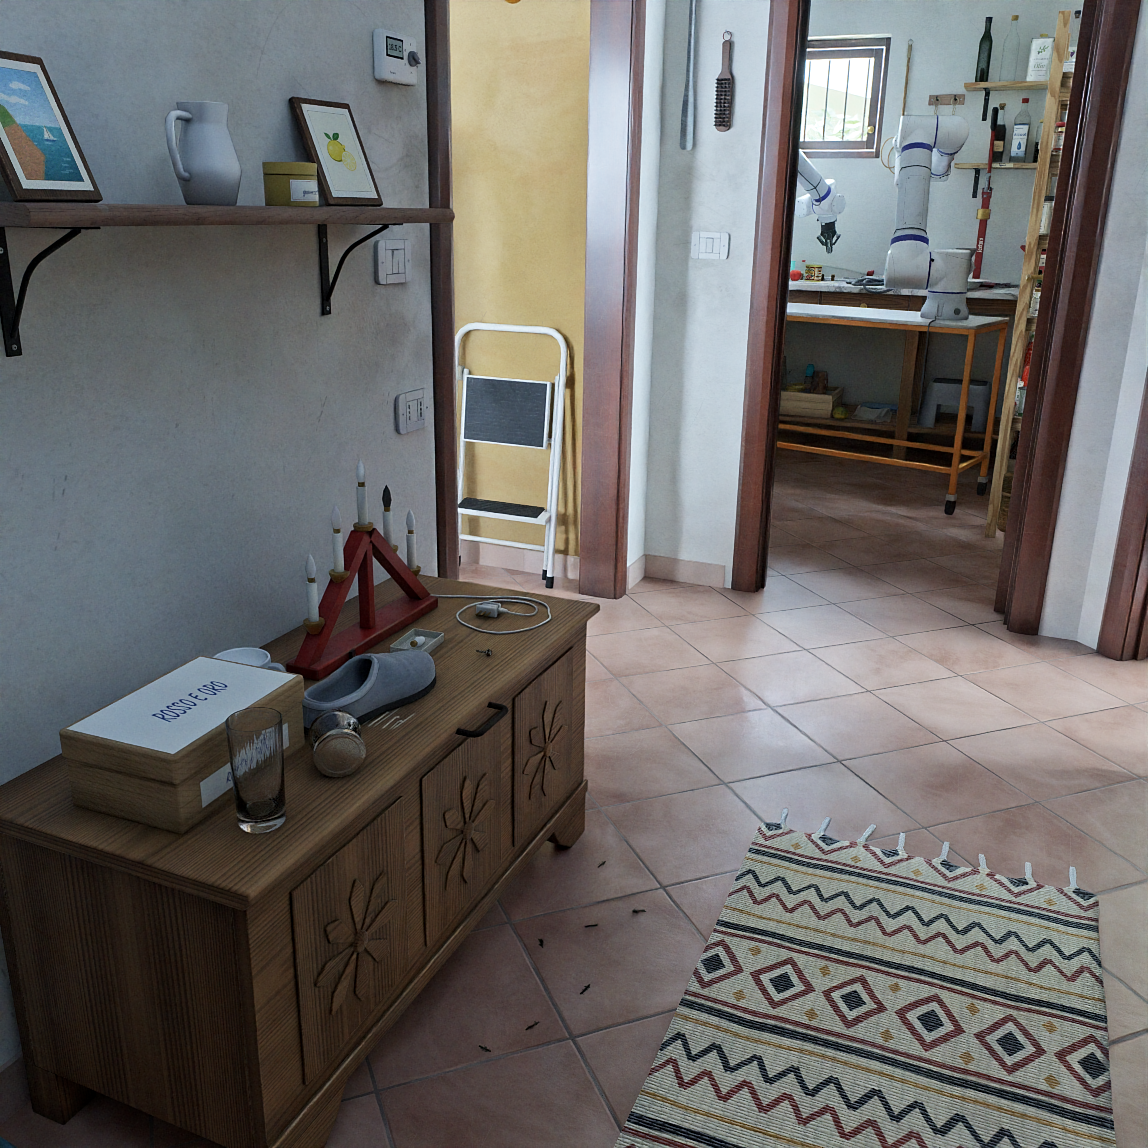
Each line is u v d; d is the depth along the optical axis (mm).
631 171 3160
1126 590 3091
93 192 1348
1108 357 3046
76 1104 1523
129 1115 1526
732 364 3480
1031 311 4100
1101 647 3190
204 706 1397
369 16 1936
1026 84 5206
